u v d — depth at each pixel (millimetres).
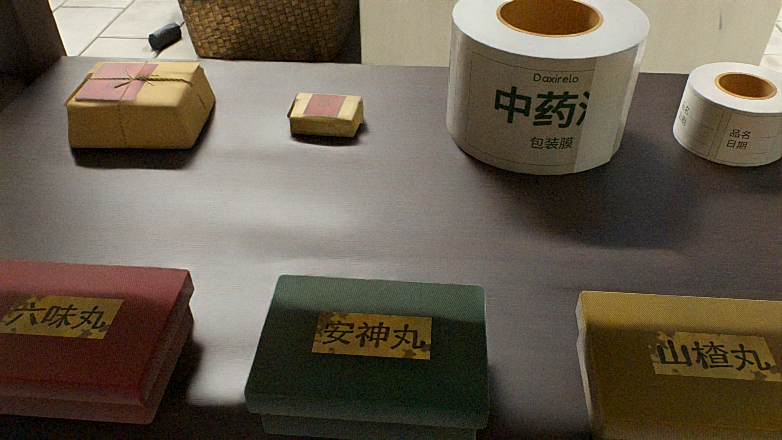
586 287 421
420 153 542
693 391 312
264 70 661
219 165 532
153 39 1245
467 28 493
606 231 463
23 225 477
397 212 483
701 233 460
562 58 453
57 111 603
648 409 305
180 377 371
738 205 484
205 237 464
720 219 472
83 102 533
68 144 560
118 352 335
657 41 904
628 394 311
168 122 535
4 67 659
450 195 498
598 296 361
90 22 1360
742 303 355
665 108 593
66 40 1293
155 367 339
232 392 363
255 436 342
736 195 493
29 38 643
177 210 488
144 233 468
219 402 358
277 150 548
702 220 471
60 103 614
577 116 483
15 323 350
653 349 331
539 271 433
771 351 330
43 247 458
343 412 317
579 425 344
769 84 523
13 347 338
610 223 470
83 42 1285
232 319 404
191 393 363
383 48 946
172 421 349
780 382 316
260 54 1203
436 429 326
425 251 450
